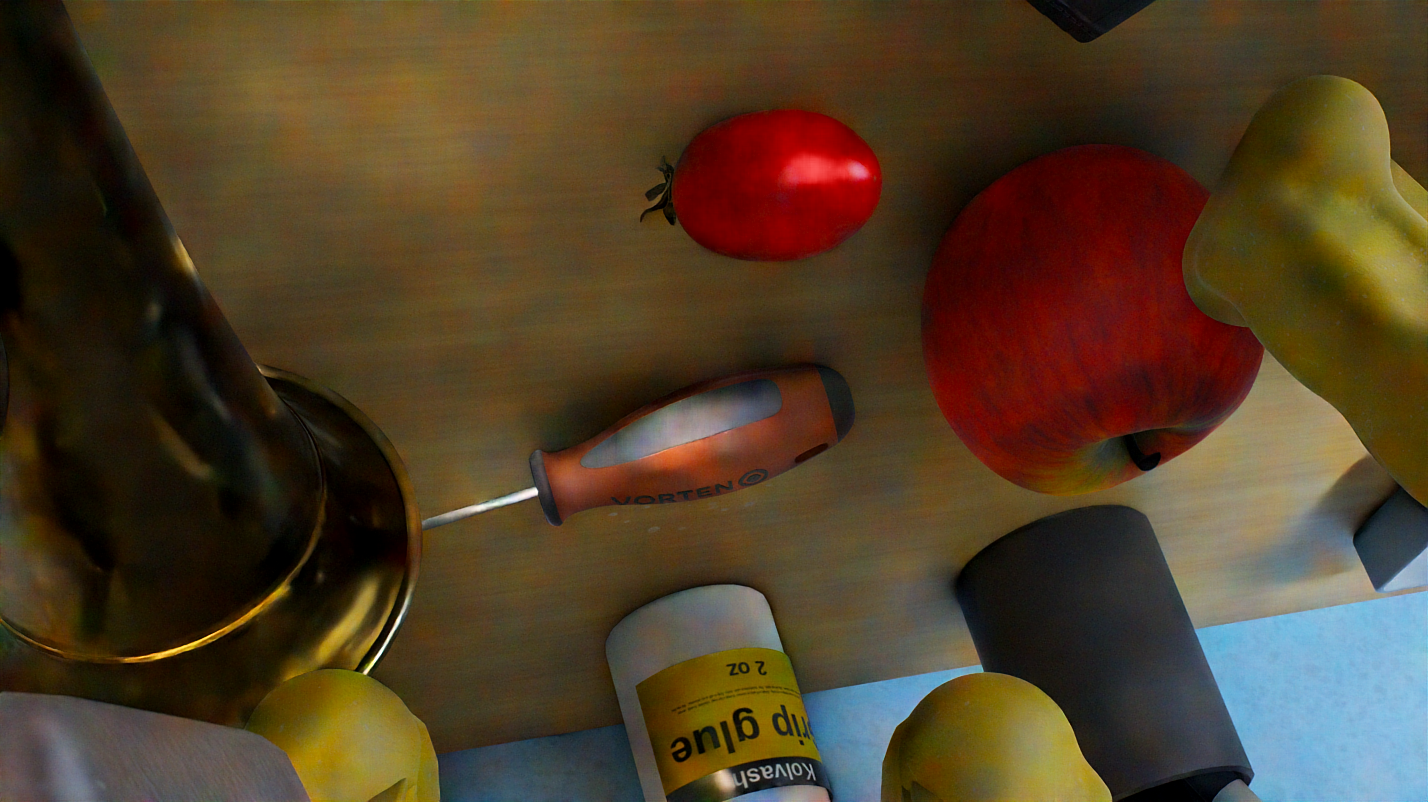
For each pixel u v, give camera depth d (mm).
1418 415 246
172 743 74
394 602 380
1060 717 209
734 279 451
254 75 350
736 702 570
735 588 592
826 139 377
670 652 579
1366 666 785
